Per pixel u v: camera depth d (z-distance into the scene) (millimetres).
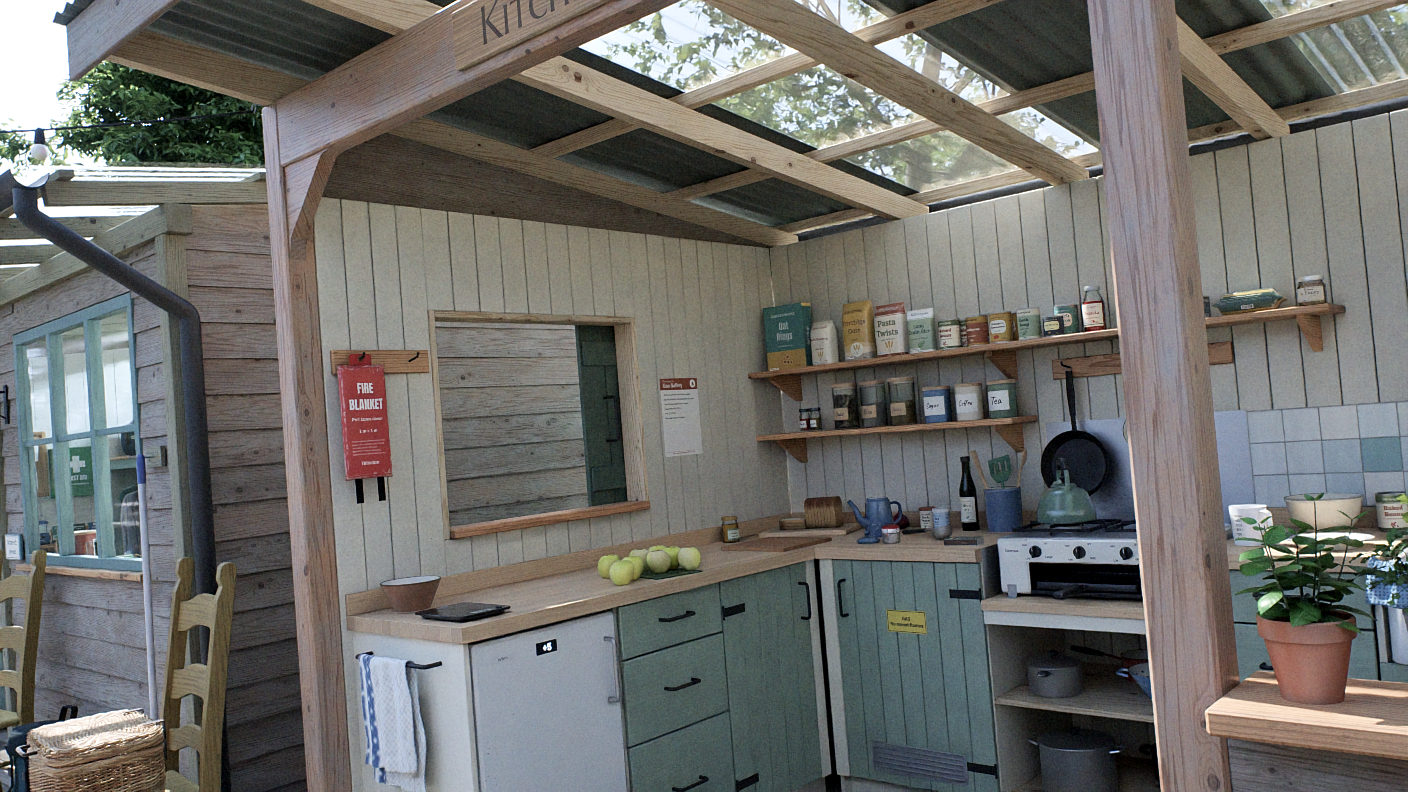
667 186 4319
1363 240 3178
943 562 3474
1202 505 1405
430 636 2769
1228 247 3413
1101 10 1469
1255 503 3379
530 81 2894
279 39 2975
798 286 4543
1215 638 1399
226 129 28515
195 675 3151
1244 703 1346
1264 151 3335
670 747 3212
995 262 3944
